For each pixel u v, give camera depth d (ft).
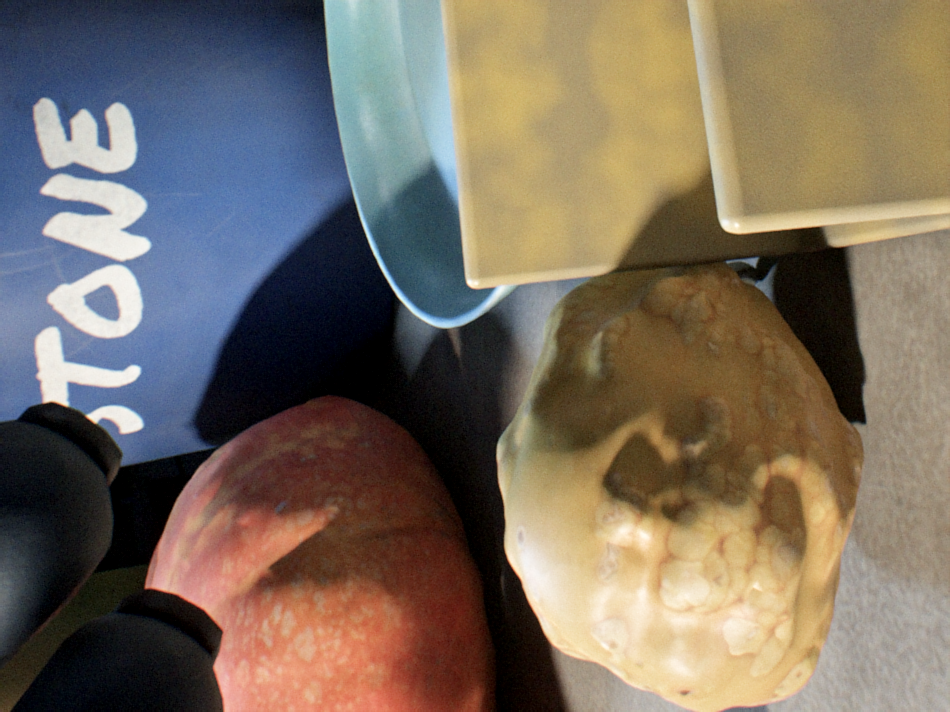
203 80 1.528
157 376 1.494
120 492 12.625
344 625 1.108
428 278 1.248
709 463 0.602
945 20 0.472
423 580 1.167
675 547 0.582
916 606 0.675
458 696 1.137
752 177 0.415
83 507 0.275
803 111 0.432
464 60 0.679
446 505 1.290
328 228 1.551
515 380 1.222
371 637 1.111
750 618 0.585
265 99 1.551
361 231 1.572
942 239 0.652
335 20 1.526
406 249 1.315
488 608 1.302
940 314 0.654
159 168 1.463
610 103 0.711
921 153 0.449
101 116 1.453
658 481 0.602
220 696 0.284
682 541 0.581
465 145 0.666
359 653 1.102
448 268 1.245
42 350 1.408
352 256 1.569
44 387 1.427
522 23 0.701
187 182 1.475
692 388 0.635
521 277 0.659
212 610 1.155
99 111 1.454
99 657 0.267
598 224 0.686
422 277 1.255
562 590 0.598
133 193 1.442
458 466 1.386
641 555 0.589
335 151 1.568
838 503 0.630
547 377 0.672
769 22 0.436
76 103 1.446
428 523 1.241
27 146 1.403
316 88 1.588
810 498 0.617
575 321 0.693
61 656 0.270
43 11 1.506
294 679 1.086
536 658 1.181
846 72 0.445
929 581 0.665
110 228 1.426
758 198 0.413
